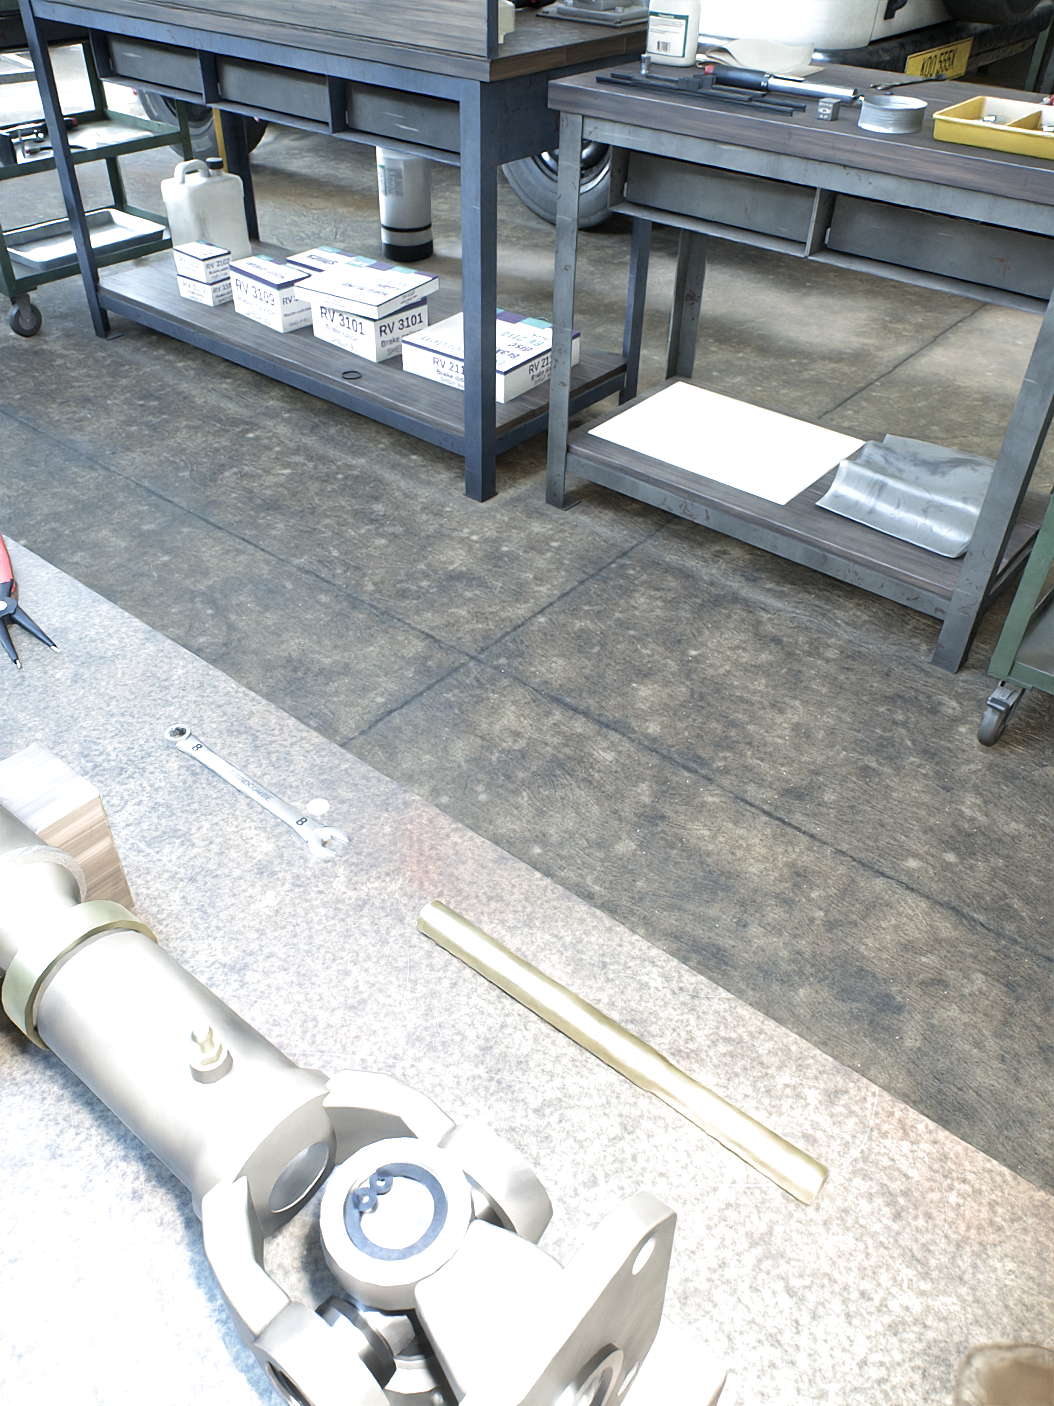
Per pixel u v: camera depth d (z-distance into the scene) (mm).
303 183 4607
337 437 2776
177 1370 359
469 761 1846
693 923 1586
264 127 4656
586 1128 427
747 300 3597
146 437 2759
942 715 1960
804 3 3202
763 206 1948
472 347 2305
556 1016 454
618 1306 273
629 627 2154
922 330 3414
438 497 2545
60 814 451
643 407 2566
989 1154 1320
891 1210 404
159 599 2204
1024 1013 1476
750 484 2282
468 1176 311
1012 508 1828
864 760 1864
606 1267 257
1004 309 3570
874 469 2181
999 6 3412
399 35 2038
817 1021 1461
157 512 2471
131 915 387
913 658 2090
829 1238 396
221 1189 305
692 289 2590
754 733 1913
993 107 1769
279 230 4100
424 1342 310
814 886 1644
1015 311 3557
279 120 2437
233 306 3034
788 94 1934
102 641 668
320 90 2354
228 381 3032
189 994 354
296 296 2745
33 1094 435
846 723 1938
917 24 3505
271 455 2694
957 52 3637
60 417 2840
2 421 2817
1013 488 1810
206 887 519
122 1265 385
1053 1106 1370
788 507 2211
